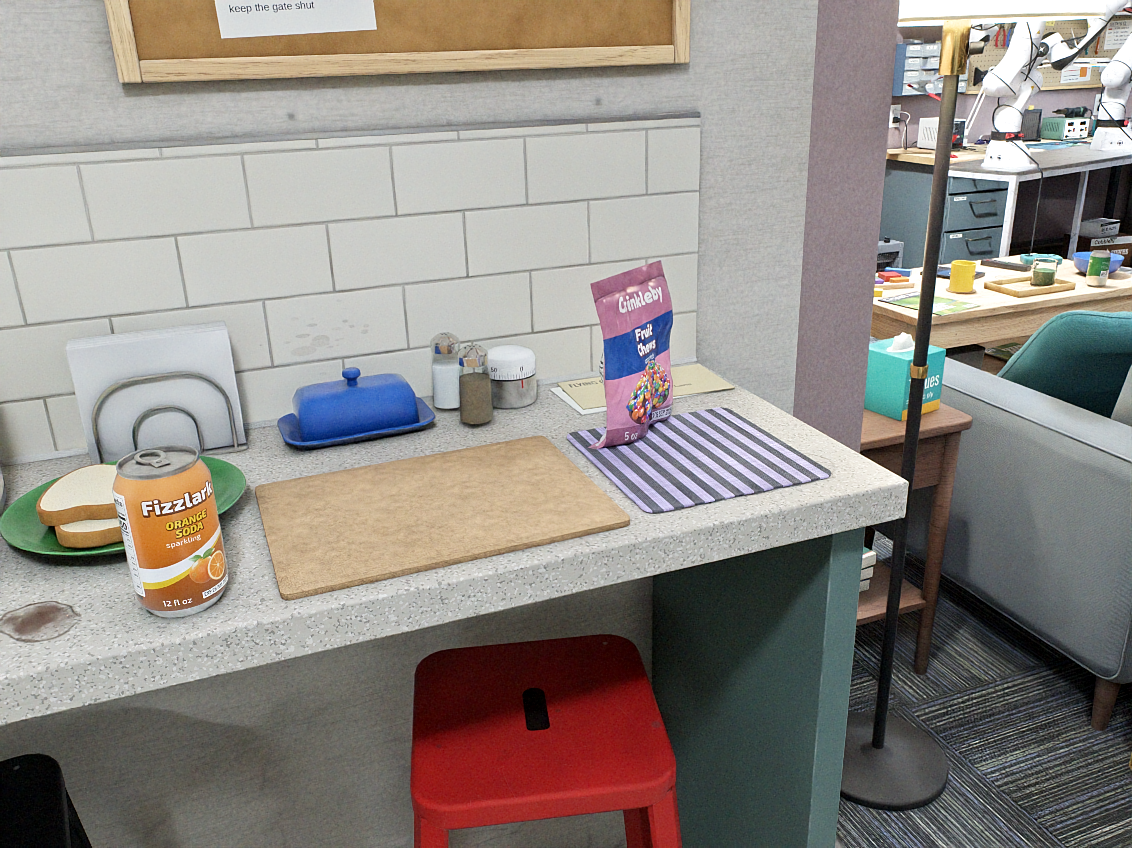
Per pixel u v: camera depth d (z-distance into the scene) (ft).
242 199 3.196
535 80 3.446
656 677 4.522
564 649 3.633
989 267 12.194
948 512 6.356
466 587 2.433
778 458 3.041
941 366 6.152
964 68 4.490
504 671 3.514
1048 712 6.418
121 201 3.067
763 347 4.192
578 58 3.416
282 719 3.933
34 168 2.950
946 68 4.493
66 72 2.920
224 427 3.233
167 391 3.122
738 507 2.746
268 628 2.271
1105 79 14.391
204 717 3.802
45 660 2.133
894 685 6.734
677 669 4.273
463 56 3.271
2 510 2.808
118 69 2.917
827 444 3.160
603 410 3.506
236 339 3.339
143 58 2.950
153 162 3.063
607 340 3.013
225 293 3.275
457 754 3.104
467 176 3.445
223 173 3.149
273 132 3.187
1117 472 5.594
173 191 3.112
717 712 3.953
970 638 7.238
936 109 17.137
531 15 3.330
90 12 2.891
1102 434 5.804
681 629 4.163
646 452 3.117
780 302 4.146
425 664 3.569
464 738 3.175
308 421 3.218
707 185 3.833
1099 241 18.134
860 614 6.487
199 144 3.091
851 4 3.801
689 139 3.711
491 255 3.575
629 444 3.185
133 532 2.181
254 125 3.159
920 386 5.077
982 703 6.524
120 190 3.055
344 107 3.242
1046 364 6.668
